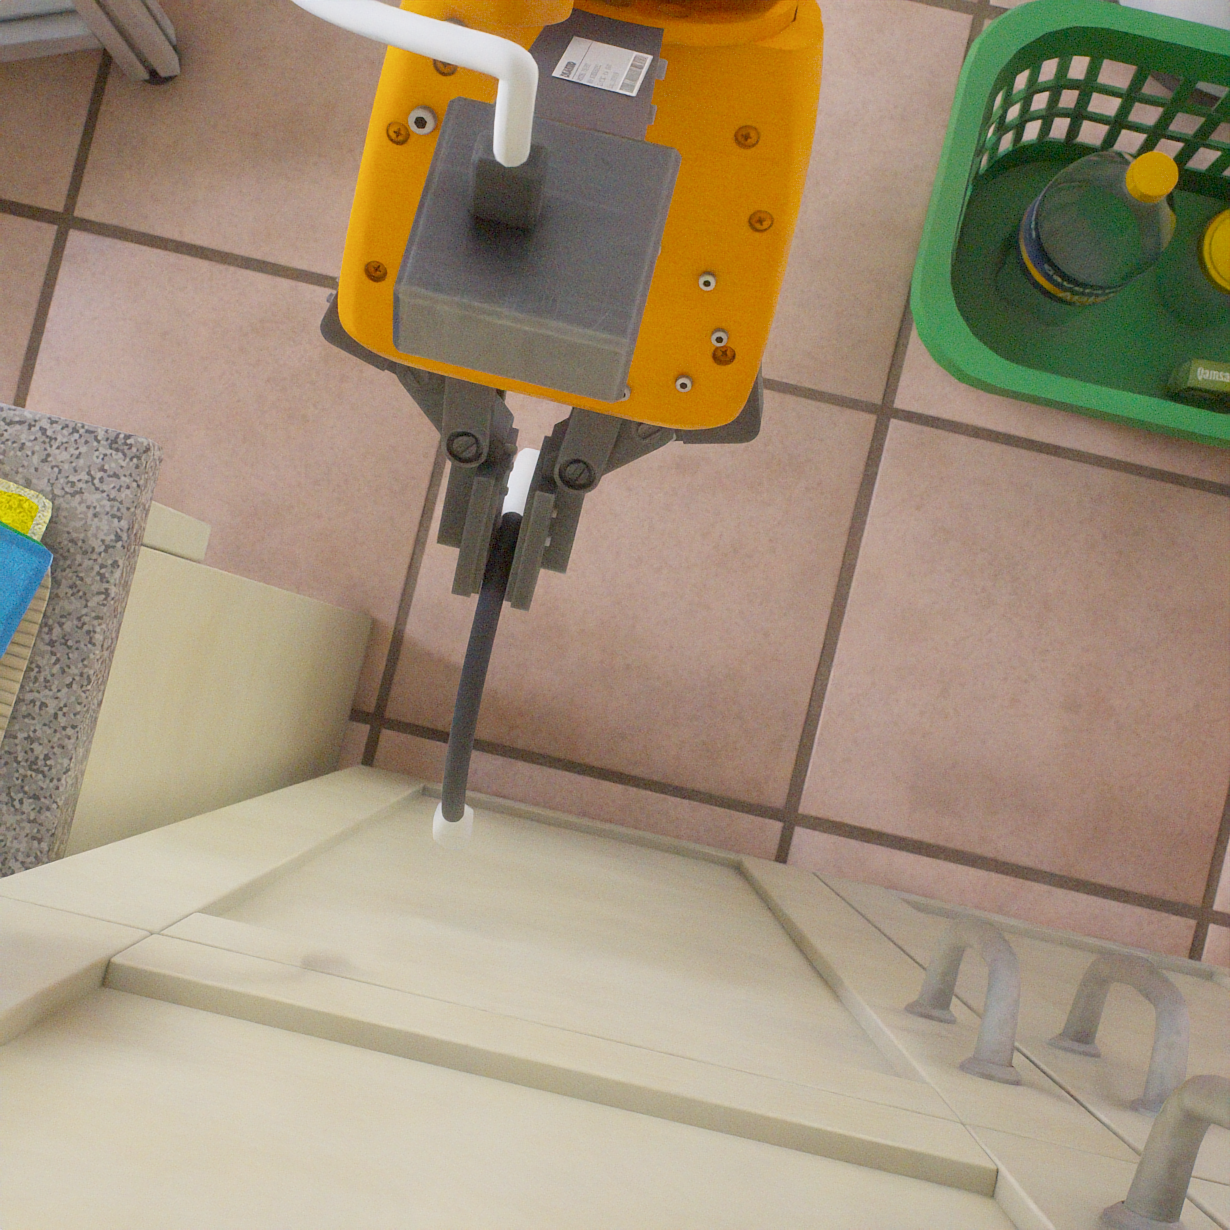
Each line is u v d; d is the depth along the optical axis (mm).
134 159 1711
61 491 800
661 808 1693
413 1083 518
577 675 1697
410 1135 462
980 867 1694
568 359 367
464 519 553
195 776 1075
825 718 1696
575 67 405
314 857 954
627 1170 478
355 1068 519
